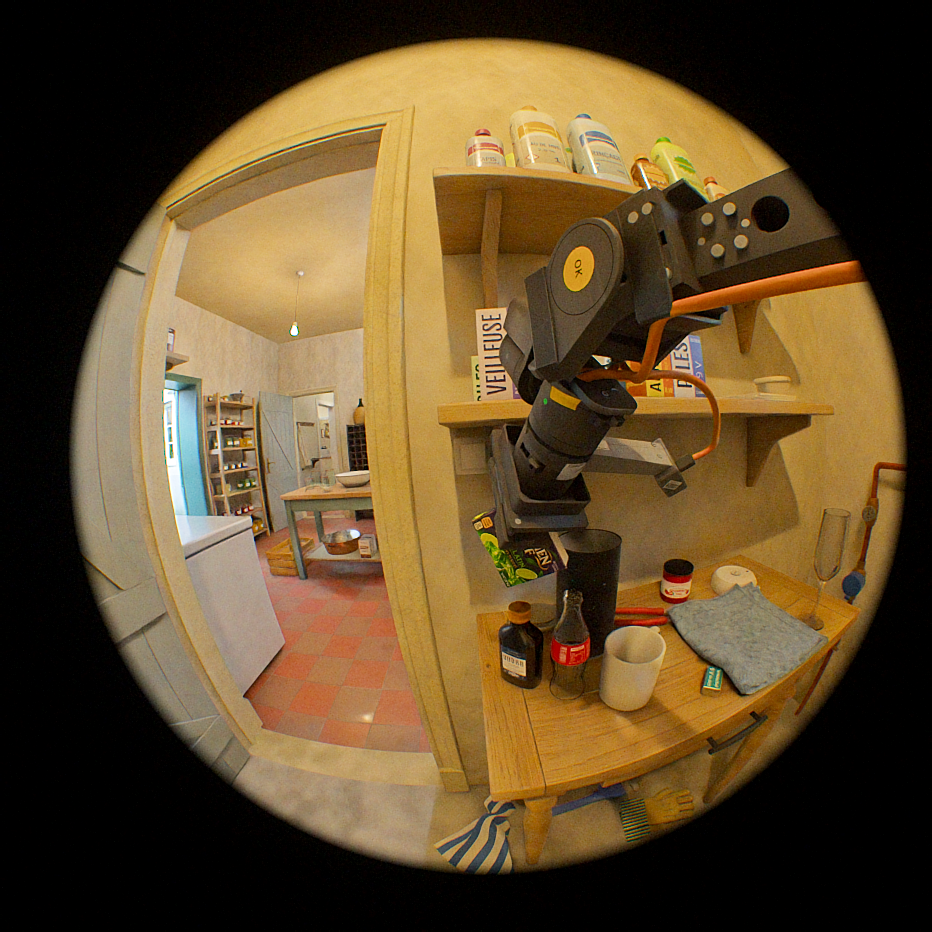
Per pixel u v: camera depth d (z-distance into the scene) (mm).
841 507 570
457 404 321
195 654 565
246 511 2996
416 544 528
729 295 68
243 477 3251
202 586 823
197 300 2087
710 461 590
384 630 1606
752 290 60
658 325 103
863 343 425
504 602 574
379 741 796
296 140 431
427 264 511
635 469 236
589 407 162
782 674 220
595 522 575
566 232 123
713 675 268
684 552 602
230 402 2748
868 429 457
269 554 2230
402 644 565
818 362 614
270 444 3608
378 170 479
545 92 478
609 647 327
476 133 327
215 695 571
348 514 4392
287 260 2062
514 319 213
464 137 484
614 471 238
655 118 506
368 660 1310
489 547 306
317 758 651
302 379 4197
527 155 315
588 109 493
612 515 577
